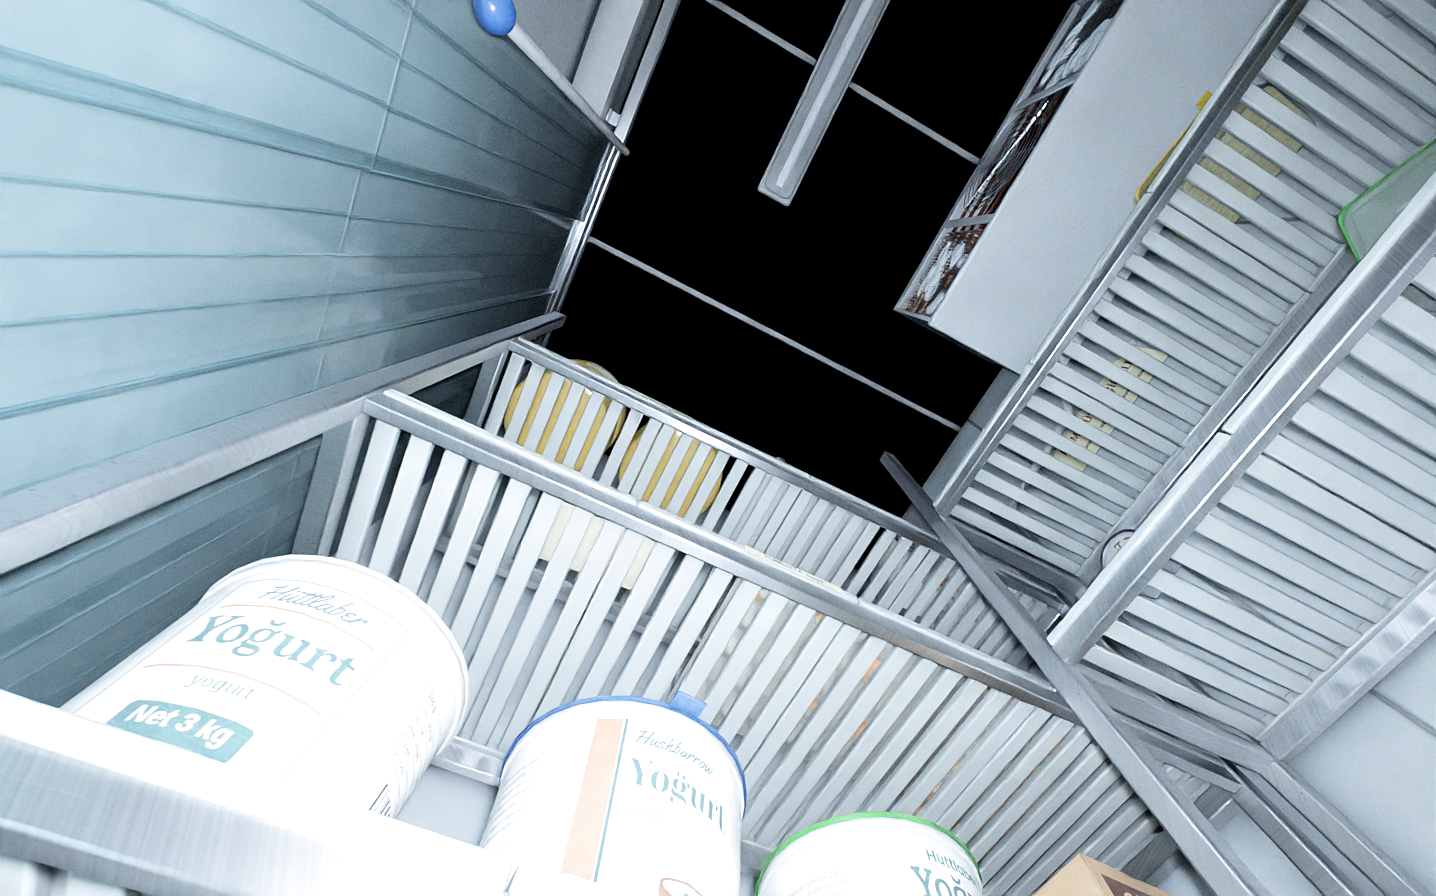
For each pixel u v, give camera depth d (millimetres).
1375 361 568
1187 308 1184
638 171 1563
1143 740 704
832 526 1076
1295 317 937
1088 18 1330
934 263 1547
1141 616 672
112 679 293
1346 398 581
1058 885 569
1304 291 930
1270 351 951
